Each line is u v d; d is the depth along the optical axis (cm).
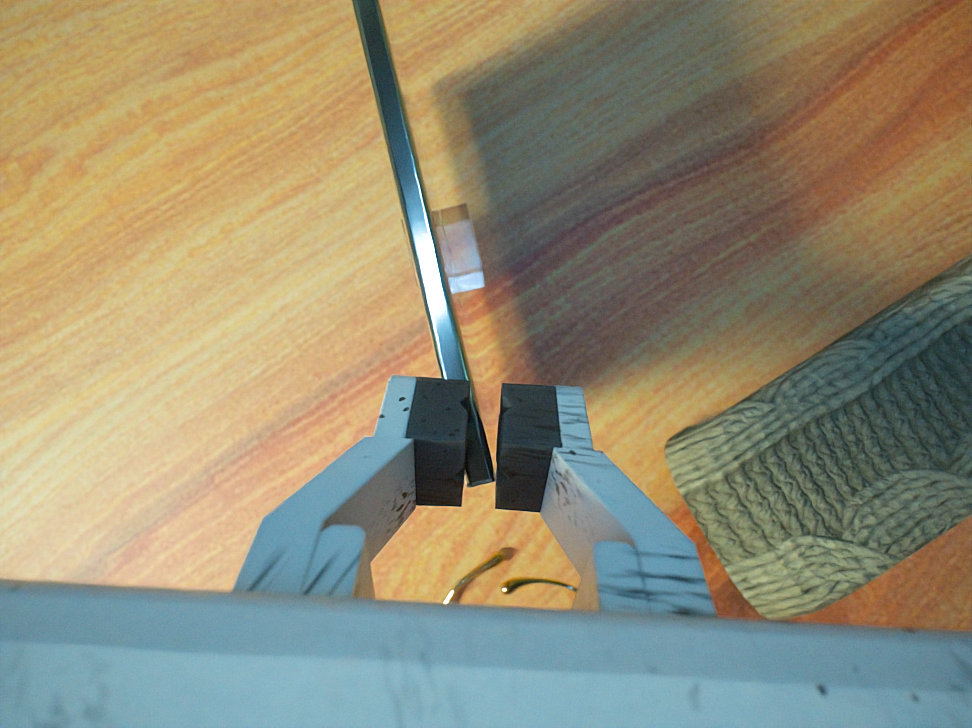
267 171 25.0
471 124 25.0
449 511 23.0
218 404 23.8
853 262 23.8
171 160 25.2
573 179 24.5
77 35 26.0
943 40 24.8
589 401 23.4
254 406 23.7
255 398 23.8
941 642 5.4
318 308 24.2
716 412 23.2
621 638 5.2
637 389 23.4
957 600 22.1
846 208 24.1
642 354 23.6
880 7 25.1
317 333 24.0
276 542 6.6
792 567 19.3
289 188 24.9
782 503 19.5
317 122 25.2
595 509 7.6
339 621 5.2
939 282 20.9
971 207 23.9
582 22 25.4
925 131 24.4
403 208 10.7
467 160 24.8
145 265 24.6
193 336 24.2
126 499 23.4
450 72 25.3
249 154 25.1
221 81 25.6
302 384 23.8
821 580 19.2
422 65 25.4
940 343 20.0
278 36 25.7
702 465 20.1
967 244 23.7
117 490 23.5
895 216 24.0
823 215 24.0
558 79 25.1
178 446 23.6
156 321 24.3
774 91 24.8
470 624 5.3
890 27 25.0
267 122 25.3
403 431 8.4
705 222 24.2
